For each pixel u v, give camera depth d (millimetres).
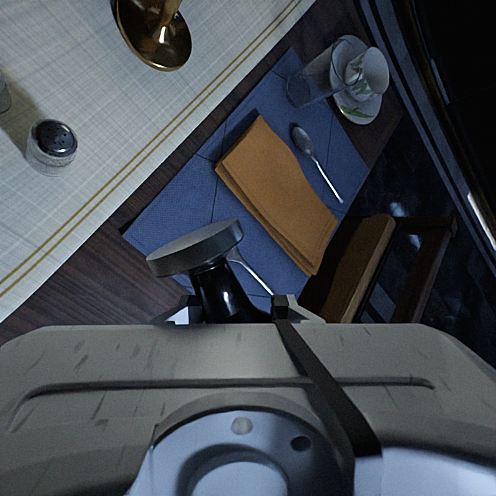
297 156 569
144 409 107
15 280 332
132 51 403
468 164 2691
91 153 375
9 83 338
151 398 111
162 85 427
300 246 536
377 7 2006
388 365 127
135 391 114
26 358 126
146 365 123
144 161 410
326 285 668
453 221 644
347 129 655
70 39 368
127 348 132
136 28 395
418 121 2306
